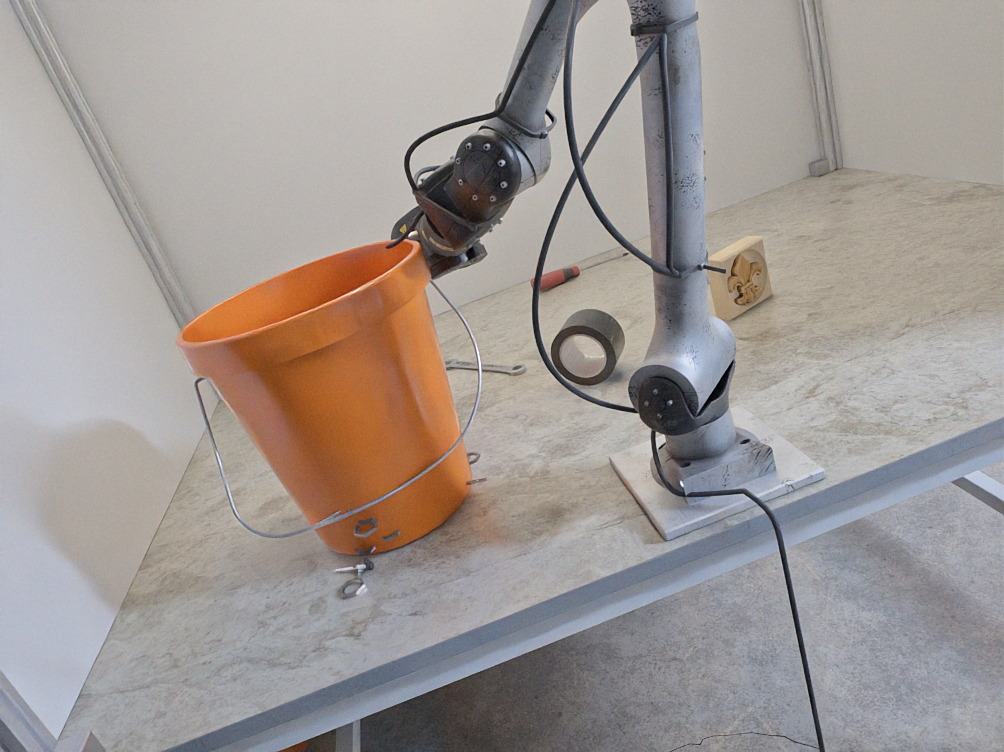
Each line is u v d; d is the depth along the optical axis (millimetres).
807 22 1403
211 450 1210
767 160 1509
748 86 1449
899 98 1283
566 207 1468
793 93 1470
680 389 617
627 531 669
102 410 971
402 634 640
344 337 640
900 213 1170
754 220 1383
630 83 495
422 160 1388
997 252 934
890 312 882
